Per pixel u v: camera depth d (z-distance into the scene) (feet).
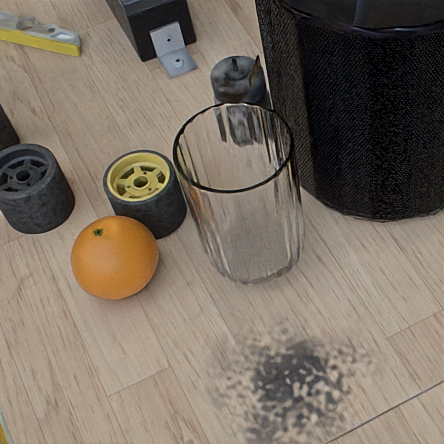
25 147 1.776
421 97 1.511
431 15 1.362
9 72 2.064
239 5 2.188
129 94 2.025
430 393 1.624
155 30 2.016
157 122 1.979
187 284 1.749
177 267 1.771
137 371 1.646
